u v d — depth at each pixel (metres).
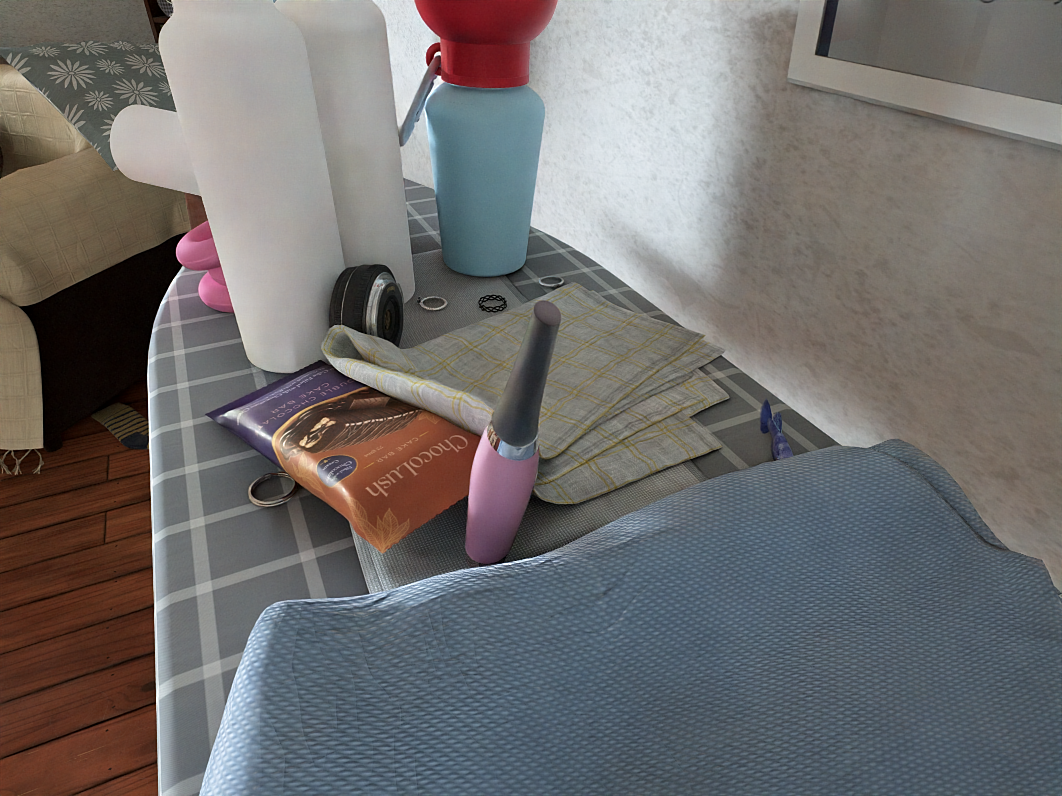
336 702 0.200
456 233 0.557
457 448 0.322
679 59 0.570
